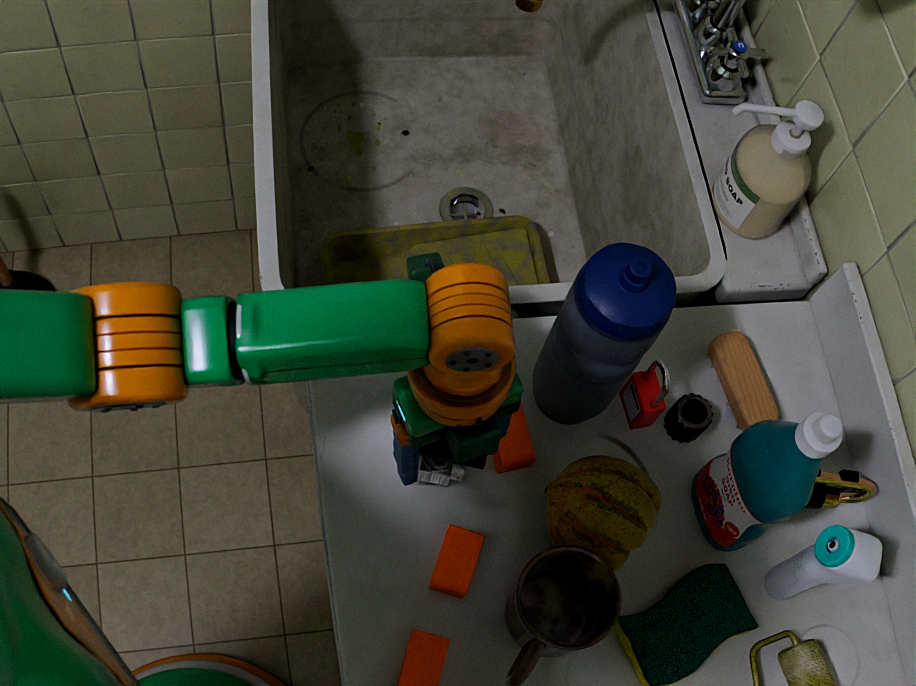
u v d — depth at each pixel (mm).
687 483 901
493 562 836
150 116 1443
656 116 1083
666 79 1055
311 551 1655
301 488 1687
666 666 812
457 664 800
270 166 910
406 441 704
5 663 143
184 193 1661
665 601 832
